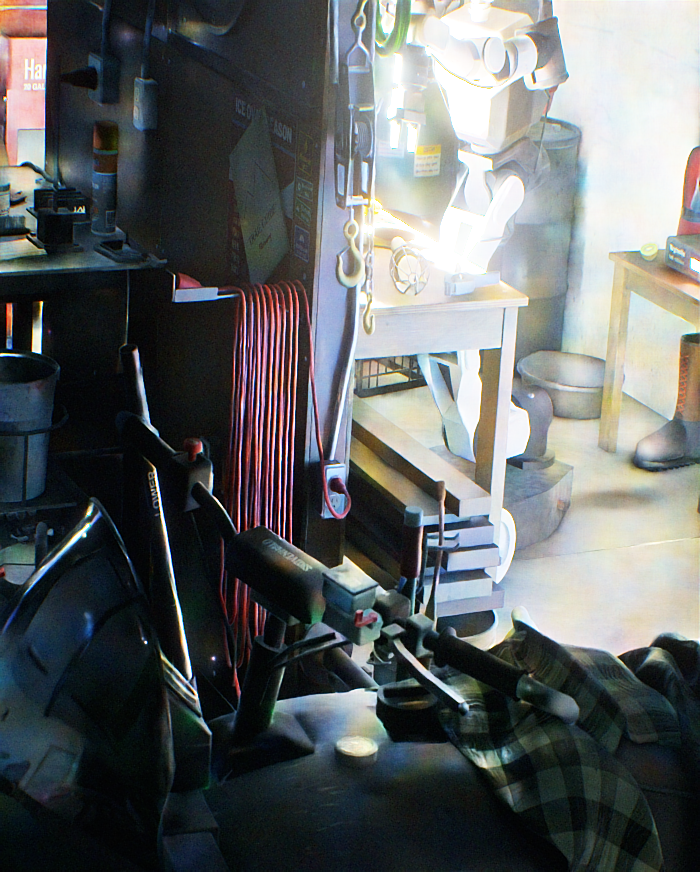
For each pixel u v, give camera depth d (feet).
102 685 10.586
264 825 10.267
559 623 21.513
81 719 10.279
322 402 17.577
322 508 17.680
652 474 25.394
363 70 16.681
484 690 11.090
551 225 27.644
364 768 10.513
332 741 10.688
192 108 19.030
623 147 27.515
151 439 11.125
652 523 24.046
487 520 17.712
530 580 22.388
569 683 11.137
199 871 9.712
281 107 17.549
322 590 10.116
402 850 10.406
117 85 20.447
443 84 21.666
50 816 9.701
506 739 10.824
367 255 17.578
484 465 19.319
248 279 18.289
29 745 10.104
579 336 28.744
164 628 20.581
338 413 17.590
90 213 20.777
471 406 22.491
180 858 9.783
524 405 23.129
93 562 20.185
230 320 18.693
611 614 21.805
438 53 19.942
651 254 25.140
